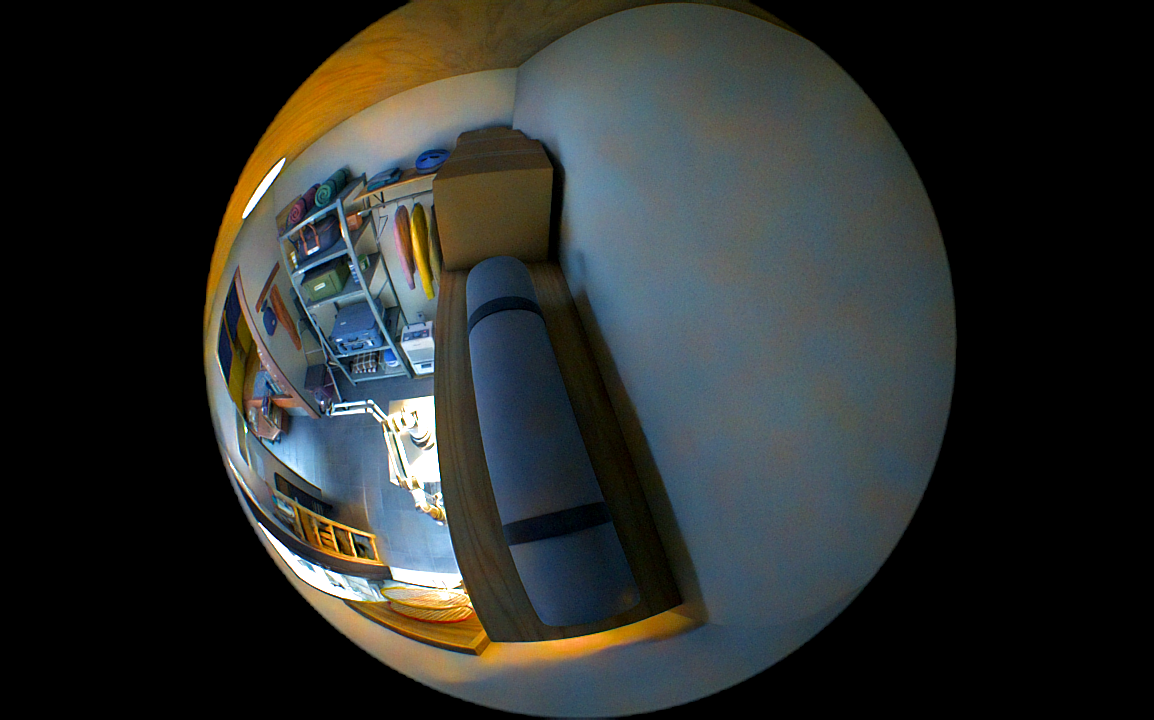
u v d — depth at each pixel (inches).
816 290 4.40
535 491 10.33
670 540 11.87
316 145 30.73
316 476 59.82
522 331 15.34
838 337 3.94
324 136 30.66
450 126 53.59
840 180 2.73
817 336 4.54
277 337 50.57
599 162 14.11
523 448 11.43
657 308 11.42
